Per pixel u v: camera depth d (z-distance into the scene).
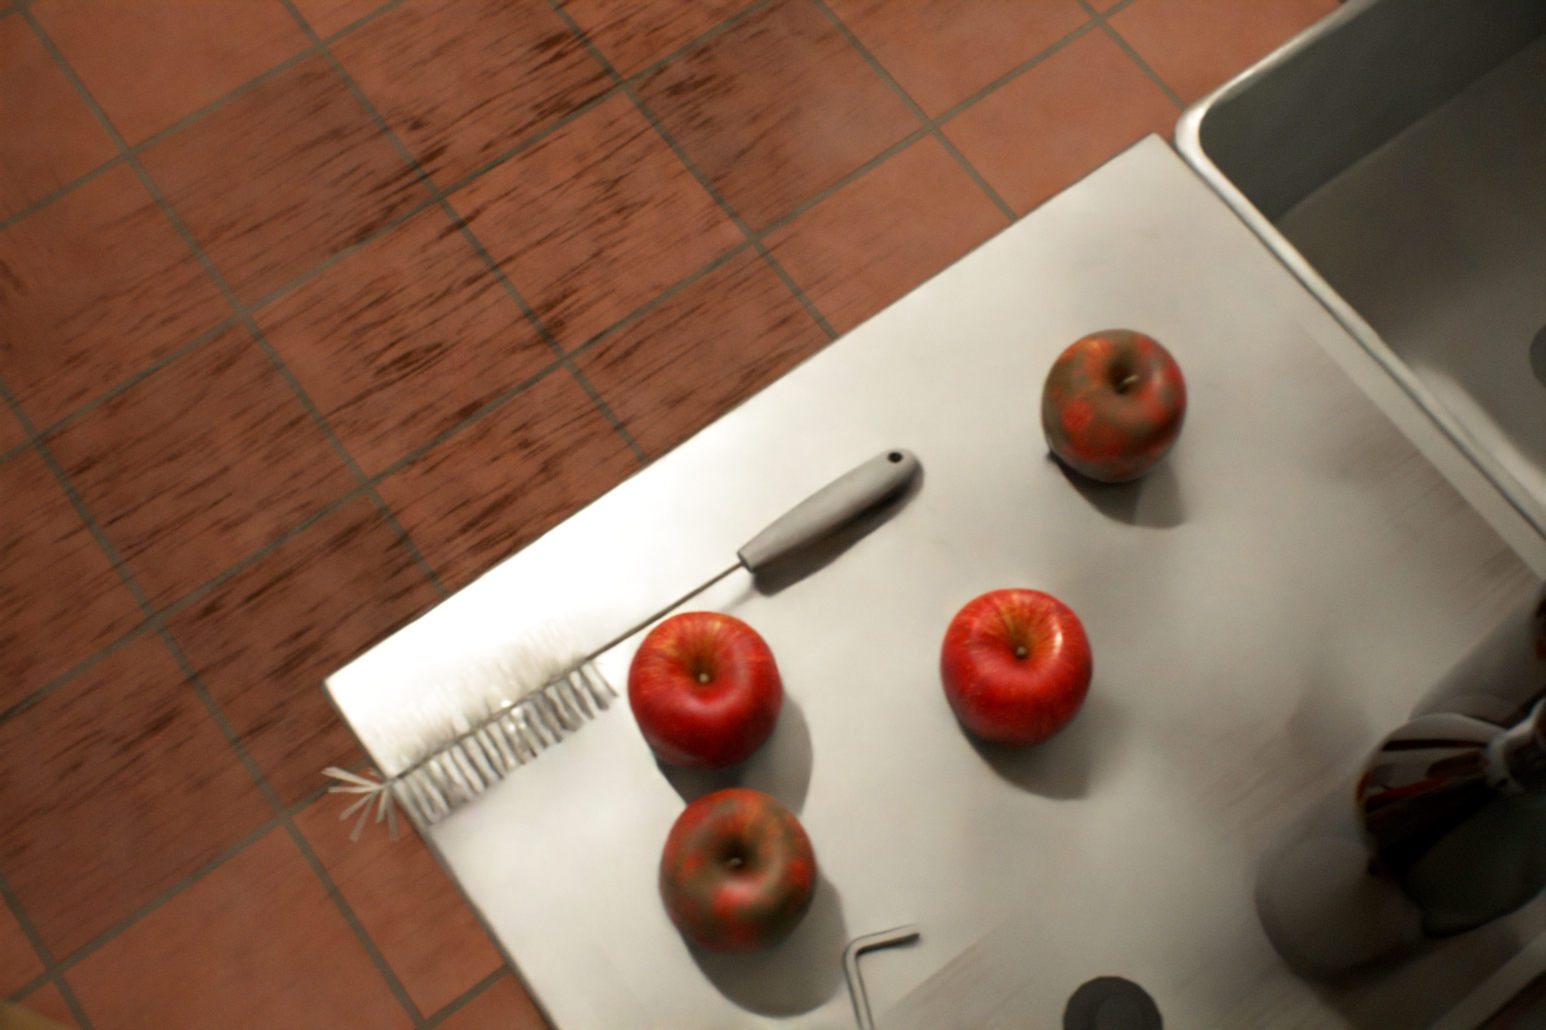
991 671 0.919
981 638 0.926
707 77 2.136
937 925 0.936
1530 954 0.935
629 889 0.940
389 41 2.147
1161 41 2.164
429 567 1.909
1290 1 2.188
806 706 0.977
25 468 1.943
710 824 0.887
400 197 2.070
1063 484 1.026
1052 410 0.987
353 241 2.049
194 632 1.880
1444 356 1.339
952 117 2.121
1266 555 1.012
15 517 1.922
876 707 0.977
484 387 1.986
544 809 0.954
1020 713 0.919
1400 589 1.006
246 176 2.077
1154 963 0.931
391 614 1.890
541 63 2.139
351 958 1.763
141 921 1.772
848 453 1.031
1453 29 1.290
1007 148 2.107
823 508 0.994
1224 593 1.004
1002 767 0.966
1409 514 1.023
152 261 2.036
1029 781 0.964
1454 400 1.326
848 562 1.007
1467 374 1.334
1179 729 0.975
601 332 2.012
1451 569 1.011
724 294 2.032
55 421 1.963
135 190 2.068
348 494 1.938
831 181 2.087
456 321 2.014
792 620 0.994
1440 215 1.382
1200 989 0.926
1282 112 1.200
